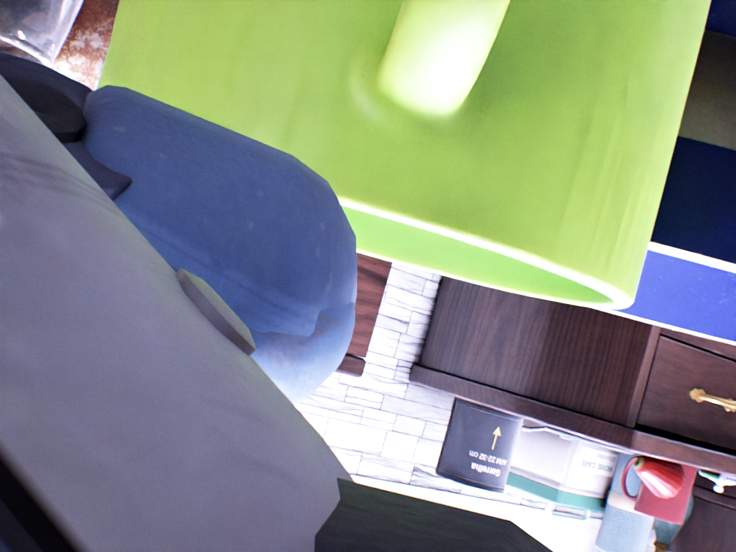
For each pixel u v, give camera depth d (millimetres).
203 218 60
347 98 133
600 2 140
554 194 139
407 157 133
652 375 1857
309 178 65
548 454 2174
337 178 133
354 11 134
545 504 2458
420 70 122
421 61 121
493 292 2096
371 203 133
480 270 200
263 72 136
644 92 147
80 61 454
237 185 62
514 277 196
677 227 214
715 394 1964
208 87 138
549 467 2166
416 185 133
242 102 136
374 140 133
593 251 145
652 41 146
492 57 135
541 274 192
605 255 147
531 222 138
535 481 2181
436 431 2246
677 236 213
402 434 2196
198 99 139
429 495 2252
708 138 232
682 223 215
